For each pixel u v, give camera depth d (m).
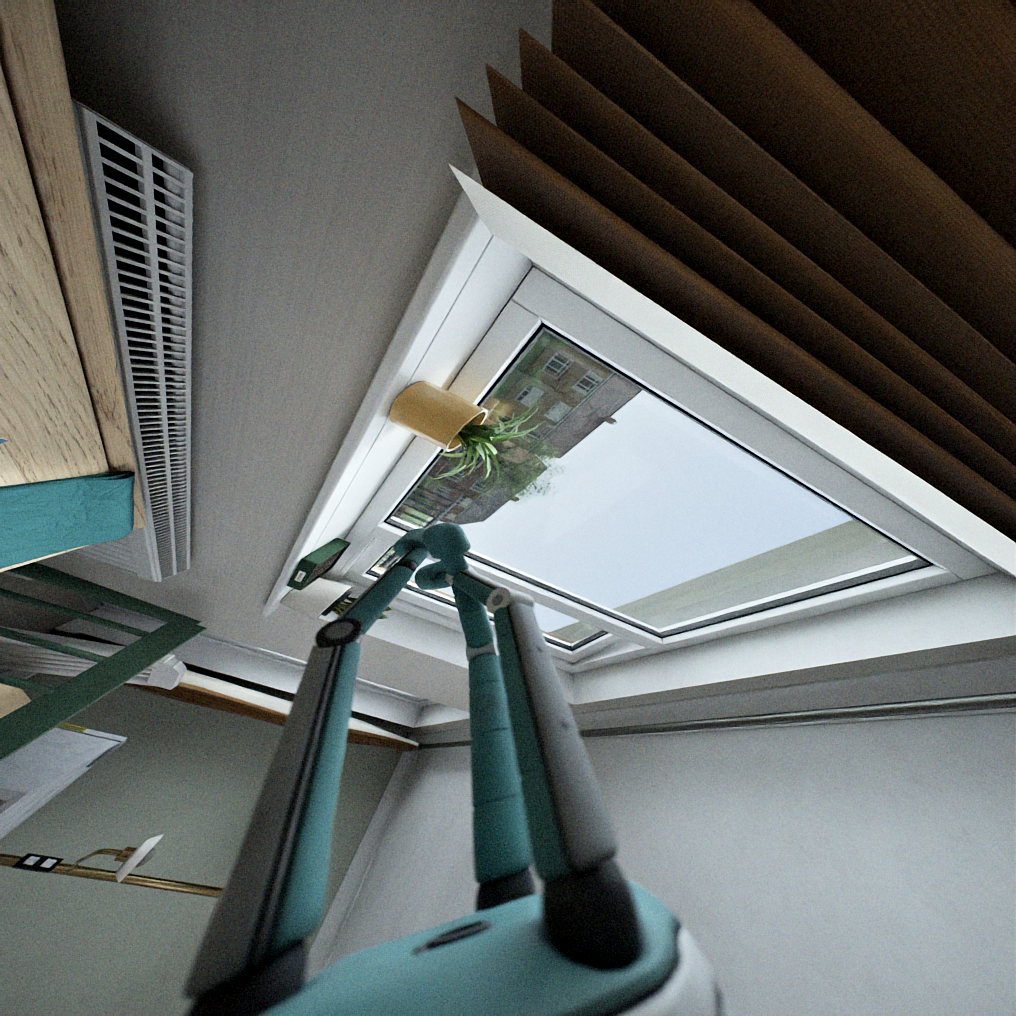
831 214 0.150
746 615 0.771
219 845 1.242
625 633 0.876
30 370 0.227
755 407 0.408
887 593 0.613
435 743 1.536
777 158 0.155
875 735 0.587
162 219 0.240
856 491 0.476
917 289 0.162
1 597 1.036
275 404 0.396
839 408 0.215
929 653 0.540
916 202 0.143
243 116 0.228
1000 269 0.151
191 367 0.378
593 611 0.854
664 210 0.156
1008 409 0.205
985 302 0.168
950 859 0.448
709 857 0.625
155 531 0.521
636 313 0.213
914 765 0.530
